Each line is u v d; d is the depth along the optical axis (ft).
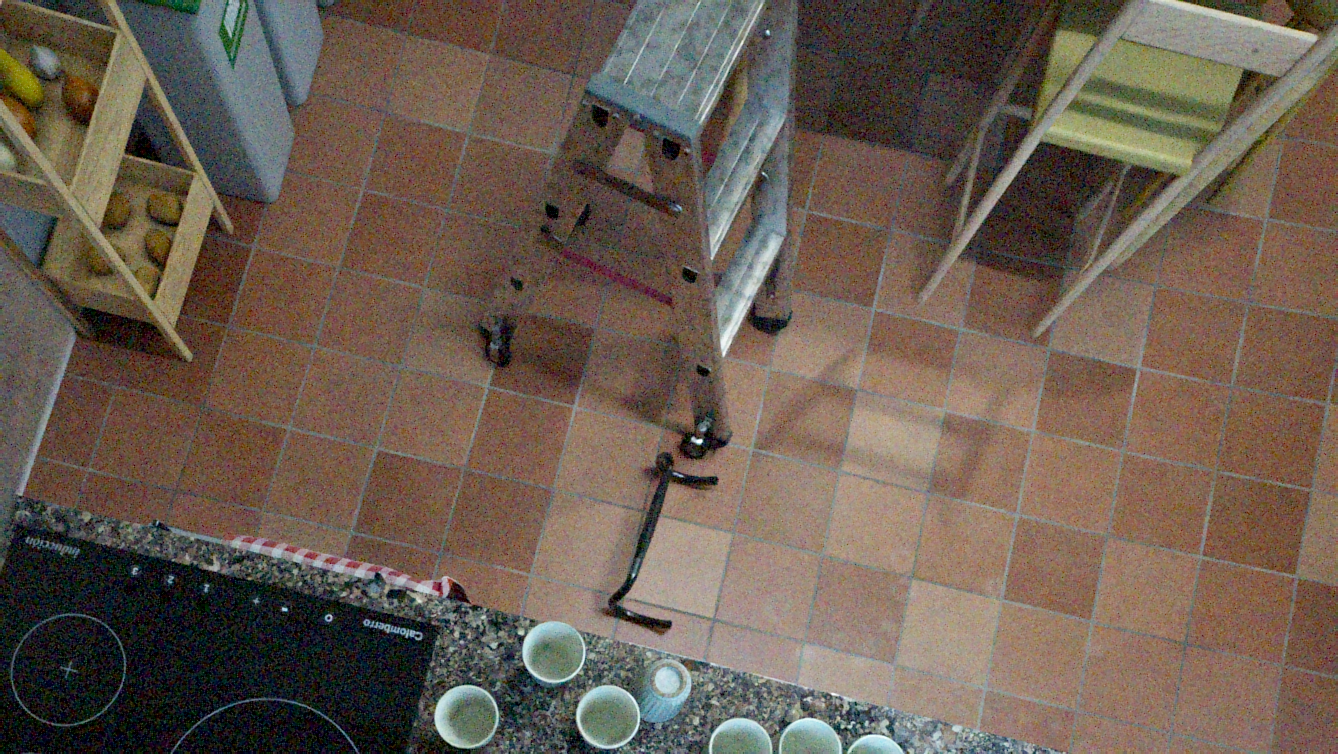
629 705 2.730
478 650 3.007
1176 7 4.163
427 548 6.113
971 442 6.238
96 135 4.803
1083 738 5.963
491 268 6.395
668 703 2.709
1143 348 6.335
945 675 6.015
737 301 5.340
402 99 6.569
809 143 6.538
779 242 5.392
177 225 6.033
